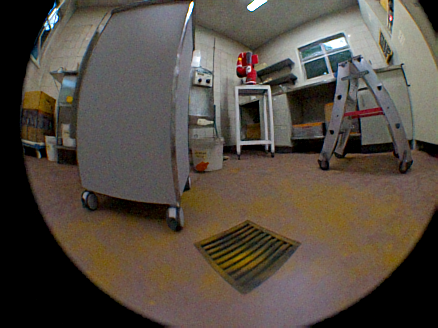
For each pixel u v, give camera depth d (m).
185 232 0.276
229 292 0.089
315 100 1.928
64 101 0.434
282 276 0.119
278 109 1.893
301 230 0.262
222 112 2.274
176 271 0.125
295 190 0.551
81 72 0.262
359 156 0.894
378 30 0.701
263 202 0.477
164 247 0.193
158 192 0.298
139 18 0.322
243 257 0.194
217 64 2.299
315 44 1.840
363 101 0.942
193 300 0.057
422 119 0.270
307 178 0.685
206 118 1.334
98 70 0.267
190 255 0.186
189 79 0.717
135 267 0.089
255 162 1.304
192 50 0.739
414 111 0.402
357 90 0.852
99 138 0.258
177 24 0.363
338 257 0.115
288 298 0.057
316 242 0.195
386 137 0.720
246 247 0.229
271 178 0.777
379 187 0.303
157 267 0.119
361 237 0.133
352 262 0.077
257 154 1.837
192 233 0.276
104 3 0.721
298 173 0.809
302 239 0.223
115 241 0.134
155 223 0.286
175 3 0.368
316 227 0.255
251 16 1.939
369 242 0.099
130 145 0.291
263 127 2.006
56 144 0.334
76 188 0.244
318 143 1.859
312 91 1.621
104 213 0.220
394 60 0.613
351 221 0.215
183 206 0.434
